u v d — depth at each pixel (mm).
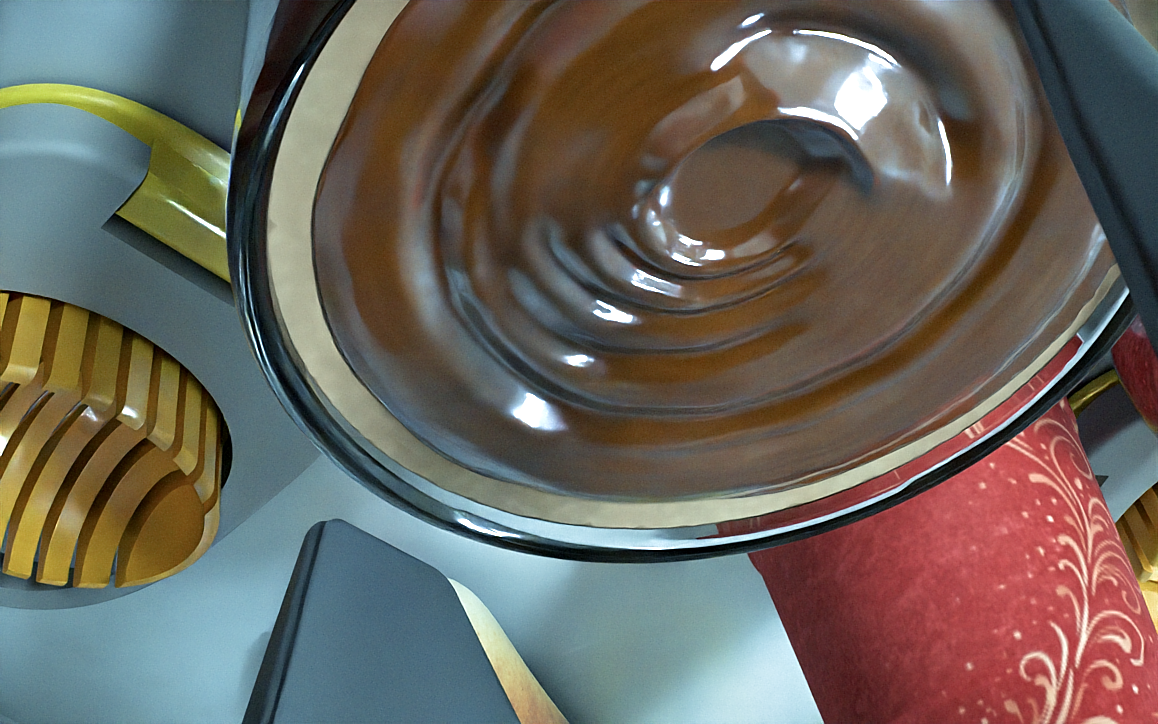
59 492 212
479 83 83
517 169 87
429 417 104
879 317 104
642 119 85
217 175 179
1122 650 173
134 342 186
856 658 188
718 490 117
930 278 101
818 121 86
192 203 171
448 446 108
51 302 185
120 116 169
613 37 80
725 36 82
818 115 86
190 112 176
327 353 98
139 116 170
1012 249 101
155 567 206
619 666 307
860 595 191
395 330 96
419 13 77
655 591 285
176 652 274
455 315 98
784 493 122
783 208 95
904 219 96
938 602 181
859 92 86
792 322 103
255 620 269
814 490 122
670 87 84
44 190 163
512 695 257
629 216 91
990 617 176
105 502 211
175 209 170
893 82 87
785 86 84
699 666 314
